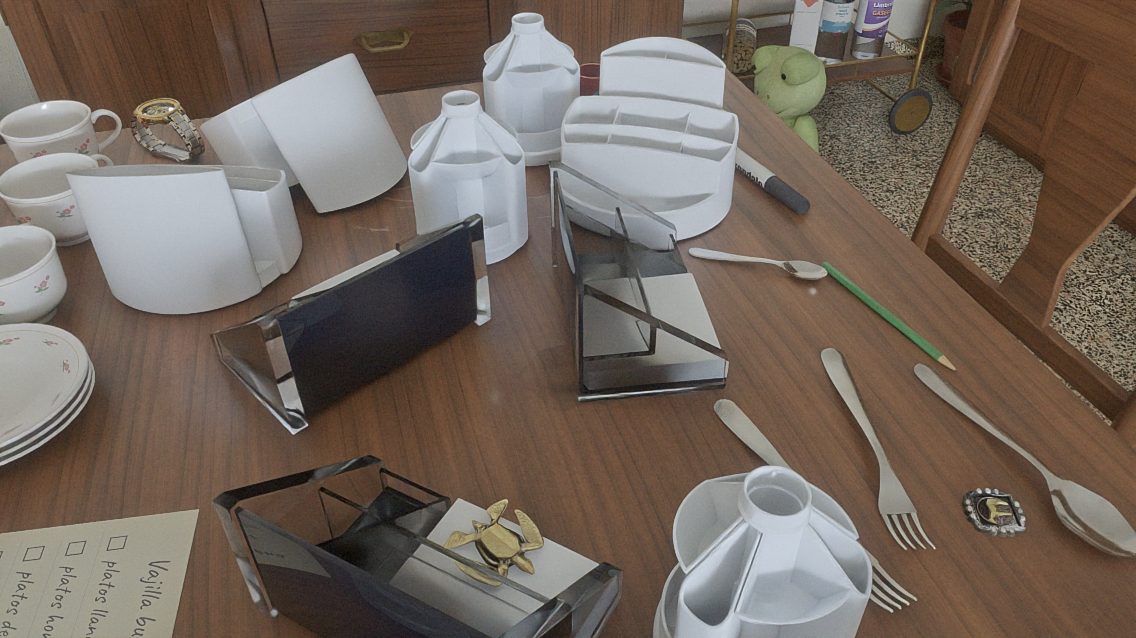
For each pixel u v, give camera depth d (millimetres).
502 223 777
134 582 540
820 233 835
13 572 546
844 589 419
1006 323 1062
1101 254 2121
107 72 1877
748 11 2731
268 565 479
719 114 839
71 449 626
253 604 529
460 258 676
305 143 833
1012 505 578
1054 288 991
